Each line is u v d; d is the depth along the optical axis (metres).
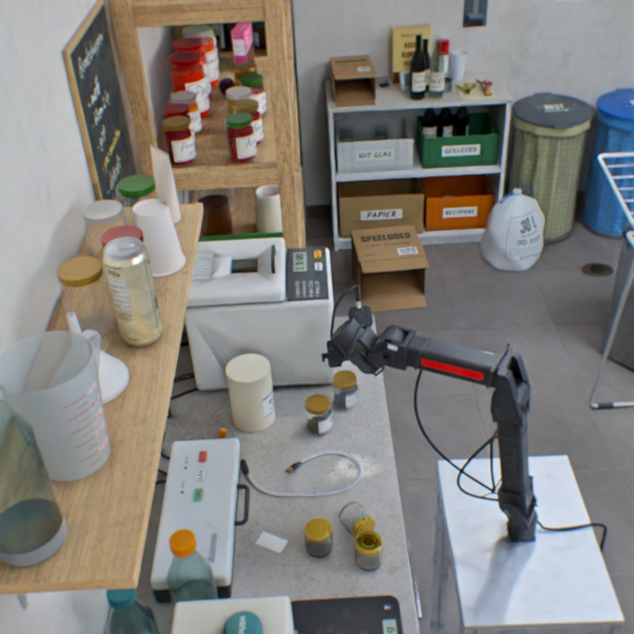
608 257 4.228
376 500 1.796
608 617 1.592
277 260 2.038
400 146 4.103
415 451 3.165
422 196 4.250
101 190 1.682
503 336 3.728
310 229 4.593
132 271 1.190
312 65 4.200
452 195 4.595
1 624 1.094
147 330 1.255
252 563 1.674
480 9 4.063
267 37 1.894
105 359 1.189
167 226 1.412
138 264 1.190
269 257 2.051
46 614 1.264
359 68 3.959
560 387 3.430
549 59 4.228
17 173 1.245
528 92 4.327
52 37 1.454
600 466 3.062
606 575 1.669
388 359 1.605
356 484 1.836
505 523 1.787
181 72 2.292
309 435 1.969
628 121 3.984
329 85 4.177
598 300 3.924
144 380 1.211
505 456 1.626
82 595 1.448
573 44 4.187
